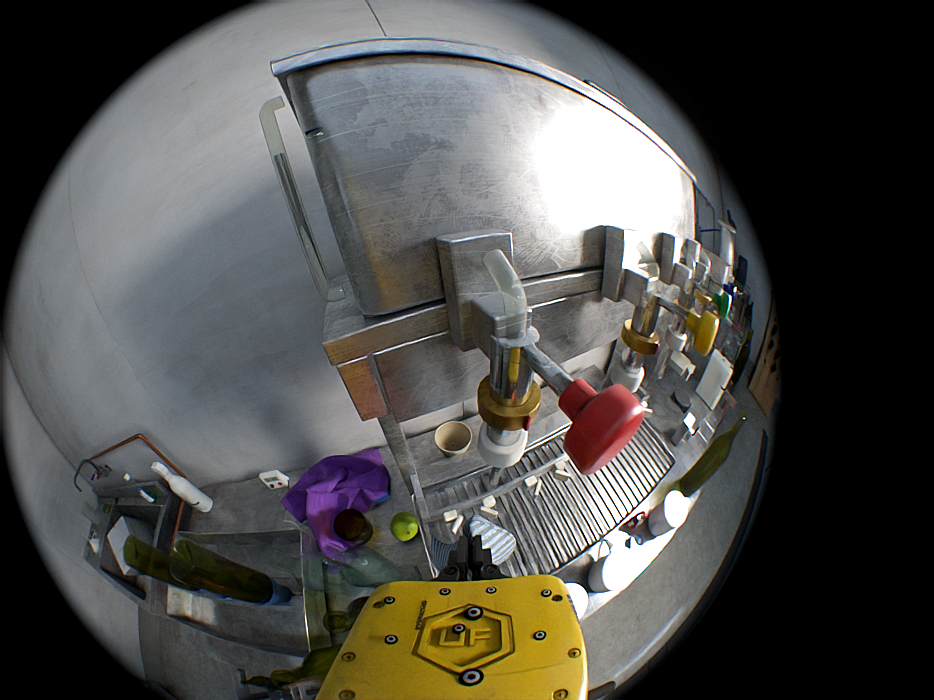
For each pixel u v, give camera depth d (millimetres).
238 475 780
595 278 162
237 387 564
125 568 400
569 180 109
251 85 167
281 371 566
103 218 188
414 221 123
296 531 470
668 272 147
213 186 289
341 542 511
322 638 287
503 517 459
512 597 68
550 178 109
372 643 55
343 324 170
